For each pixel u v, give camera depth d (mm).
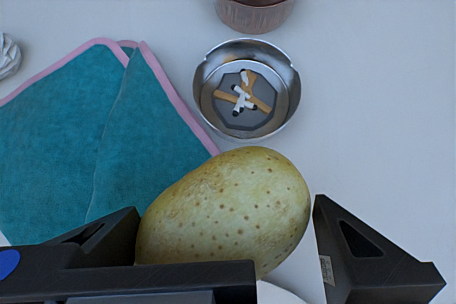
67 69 230
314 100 233
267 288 184
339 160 223
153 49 240
